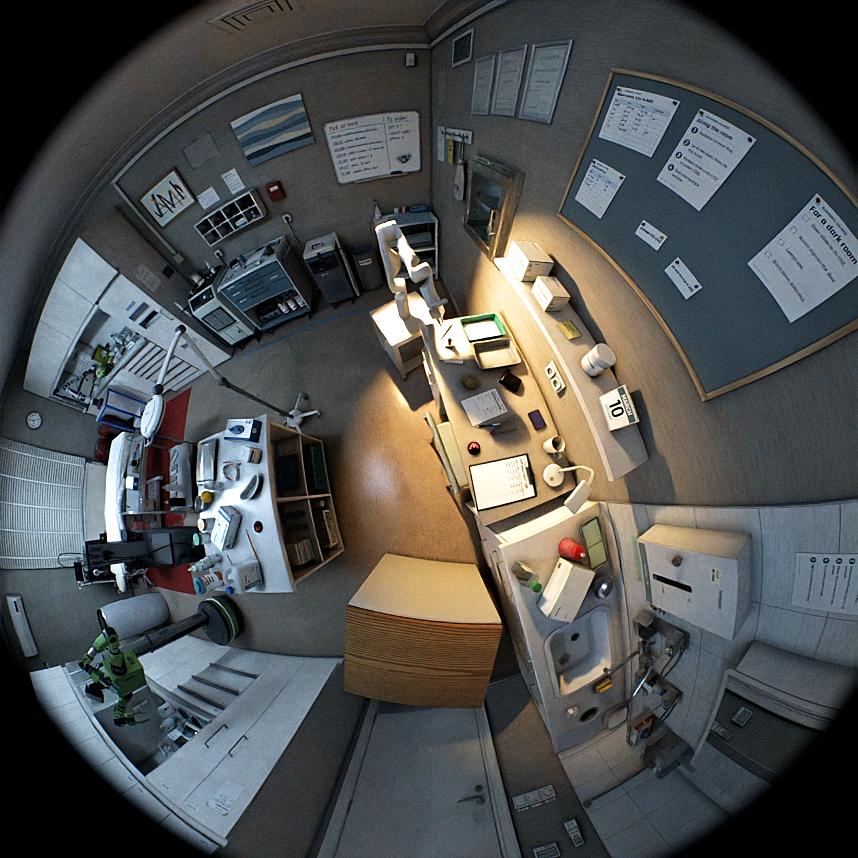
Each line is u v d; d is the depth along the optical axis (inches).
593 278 20.44
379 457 66.35
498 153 21.39
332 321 82.47
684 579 11.09
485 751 17.37
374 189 51.02
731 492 9.49
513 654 47.18
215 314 54.00
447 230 60.45
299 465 48.27
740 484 8.60
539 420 40.07
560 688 20.50
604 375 22.56
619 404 18.94
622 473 19.05
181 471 52.09
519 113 11.92
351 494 62.62
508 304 43.98
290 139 22.93
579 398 22.03
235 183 26.67
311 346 78.49
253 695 19.71
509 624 43.26
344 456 66.02
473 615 30.42
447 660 25.29
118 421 50.92
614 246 15.13
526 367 43.96
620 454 19.67
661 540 15.41
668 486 17.29
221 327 60.83
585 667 23.03
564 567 25.53
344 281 72.66
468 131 22.38
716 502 11.06
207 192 23.10
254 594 48.92
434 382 52.99
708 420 11.76
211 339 63.16
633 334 18.23
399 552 58.04
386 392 72.81
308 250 55.62
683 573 11.37
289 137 22.18
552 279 23.43
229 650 34.90
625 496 24.79
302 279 71.02
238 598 47.25
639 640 16.91
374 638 26.25
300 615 48.75
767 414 5.99
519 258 24.92
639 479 21.90
